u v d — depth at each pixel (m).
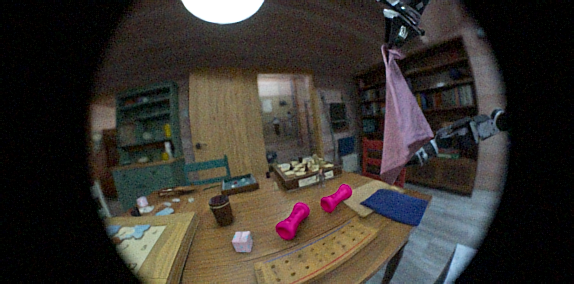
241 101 1.670
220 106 1.504
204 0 0.409
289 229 0.291
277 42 1.748
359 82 2.290
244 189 0.635
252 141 1.756
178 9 0.817
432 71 1.188
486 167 0.675
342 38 1.936
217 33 1.305
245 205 0.502
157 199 0.478
